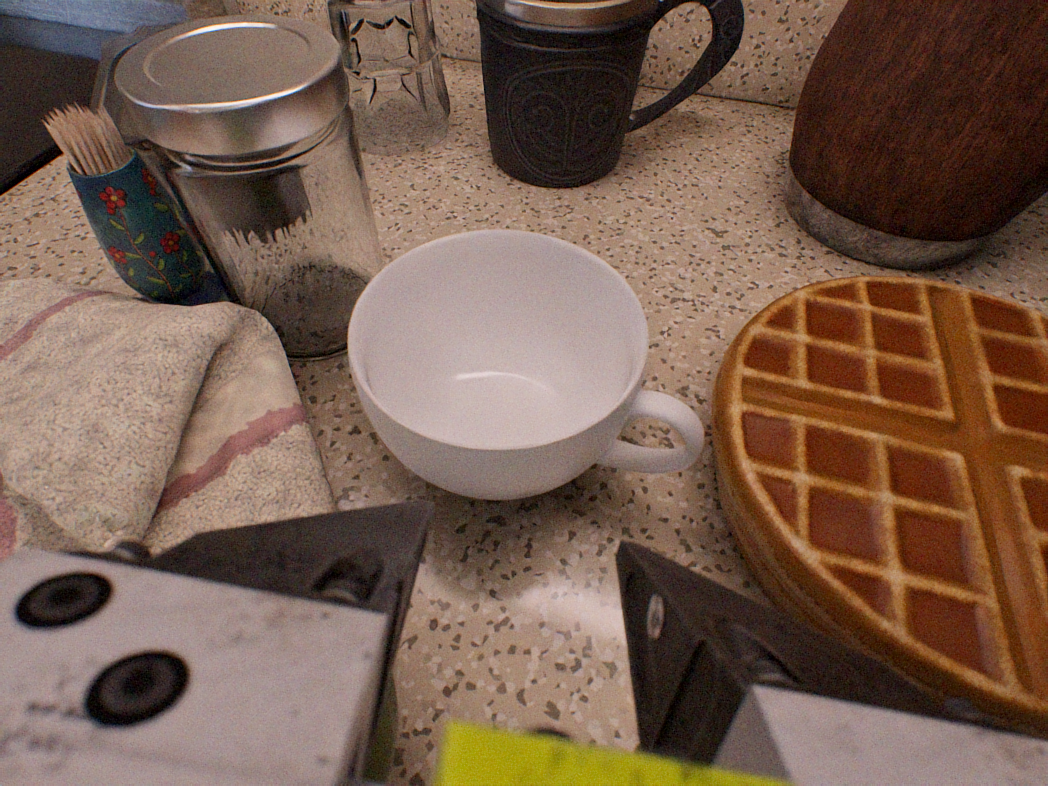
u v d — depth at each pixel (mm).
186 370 211
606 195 354
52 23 495
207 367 236
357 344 194
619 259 316
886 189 277
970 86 236
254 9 488
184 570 71
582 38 285
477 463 169
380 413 174
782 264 315
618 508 224
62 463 179
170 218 241
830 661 86
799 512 182
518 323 253
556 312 245
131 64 189
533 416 242
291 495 206
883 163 270
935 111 246
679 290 301
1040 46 221
